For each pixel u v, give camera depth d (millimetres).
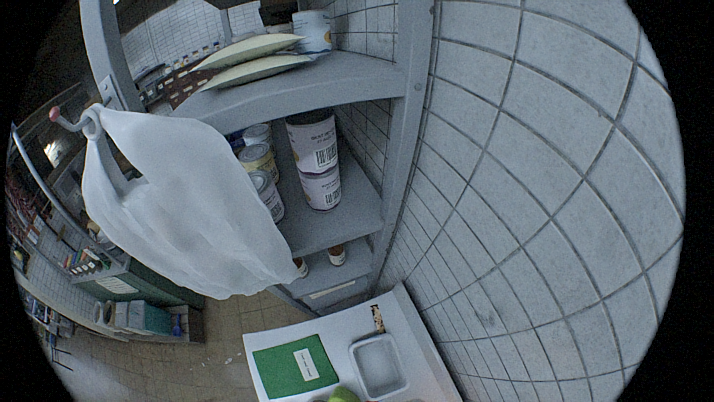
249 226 196
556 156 88
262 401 283
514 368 122
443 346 327
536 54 70
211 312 1132
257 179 367
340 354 399
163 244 142
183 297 961
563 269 87
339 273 647
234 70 185
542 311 104
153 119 91
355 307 493
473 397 198
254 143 463
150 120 89
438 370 300
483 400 165
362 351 400
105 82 56
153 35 793
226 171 150
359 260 678
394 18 202
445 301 302
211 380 731
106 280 494
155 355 710
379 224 410
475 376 205
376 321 447
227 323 1090
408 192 354
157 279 773
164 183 116
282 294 519
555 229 97
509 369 130
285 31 464
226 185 155
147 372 545
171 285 888
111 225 106
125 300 704
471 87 151
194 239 170
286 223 419
